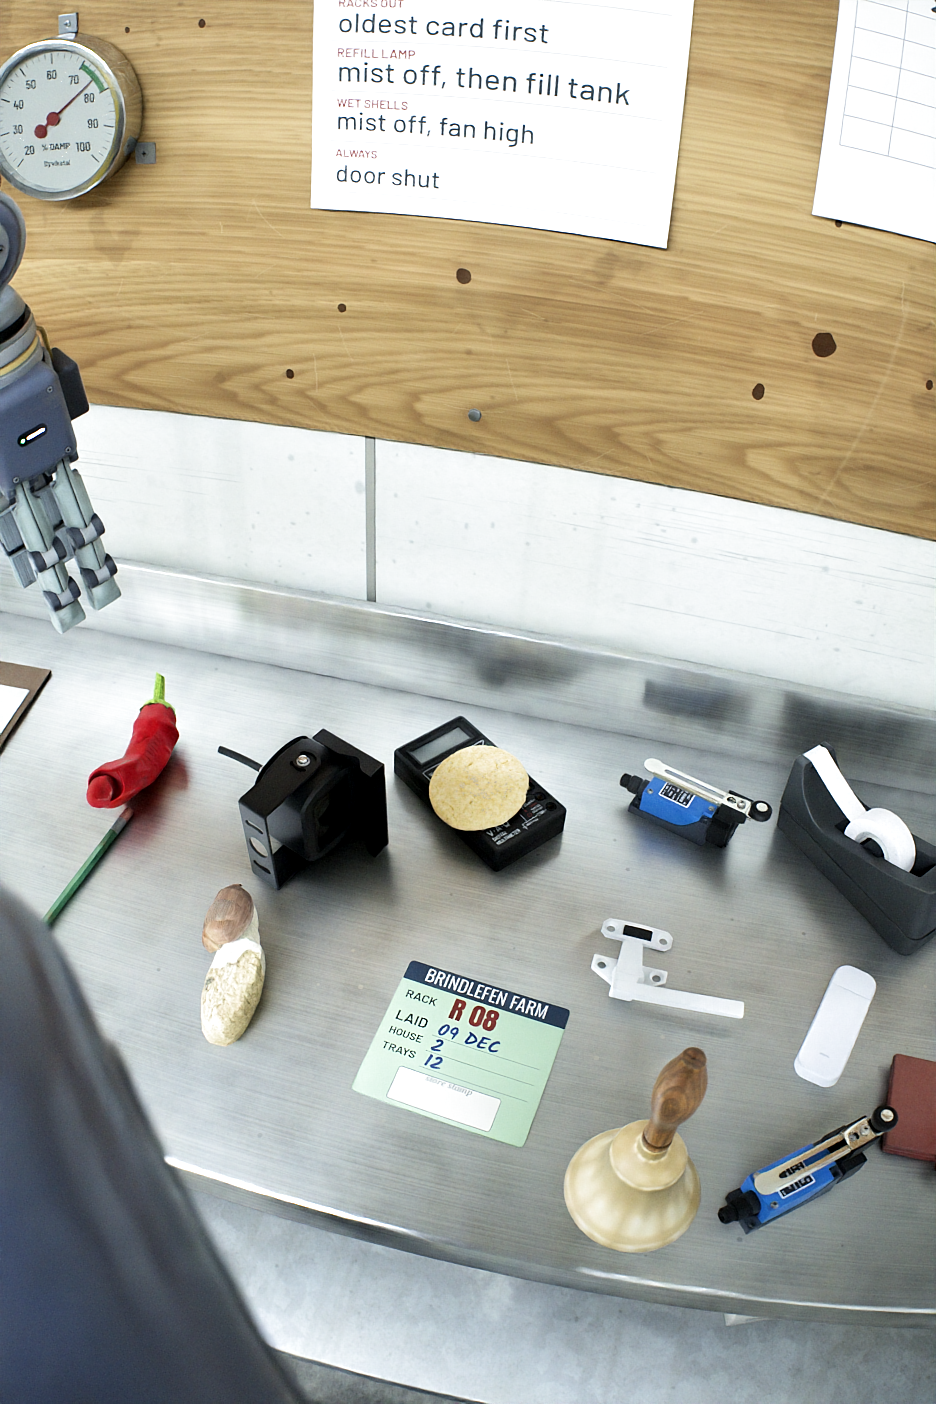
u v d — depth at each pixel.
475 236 0.643
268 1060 0.643
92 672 0.907
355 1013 0.673
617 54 0.542
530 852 0.779
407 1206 0.575
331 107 0.603
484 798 0.769
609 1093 0.635
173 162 0.650
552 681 0.856
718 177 0.579
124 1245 0.114
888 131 0.527
